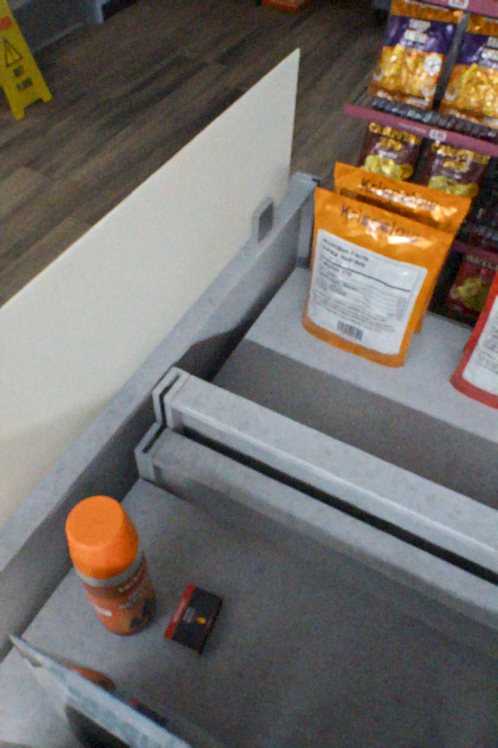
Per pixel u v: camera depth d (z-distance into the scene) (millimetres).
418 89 1896
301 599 597
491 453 709
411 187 682
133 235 522
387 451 706
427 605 587
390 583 593
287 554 625
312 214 900
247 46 4102
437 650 571
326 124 3497
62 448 554
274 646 569
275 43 4144
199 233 633
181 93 3673
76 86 3688
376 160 2155
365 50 4117
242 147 646
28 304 434
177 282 632
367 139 2161
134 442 689
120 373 597
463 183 2066
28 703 533
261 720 530
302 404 745
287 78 680
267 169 730
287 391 757
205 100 3628
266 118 671
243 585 604
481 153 2019
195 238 630
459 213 678
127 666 554
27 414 485
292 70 684
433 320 842
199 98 3641
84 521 437
